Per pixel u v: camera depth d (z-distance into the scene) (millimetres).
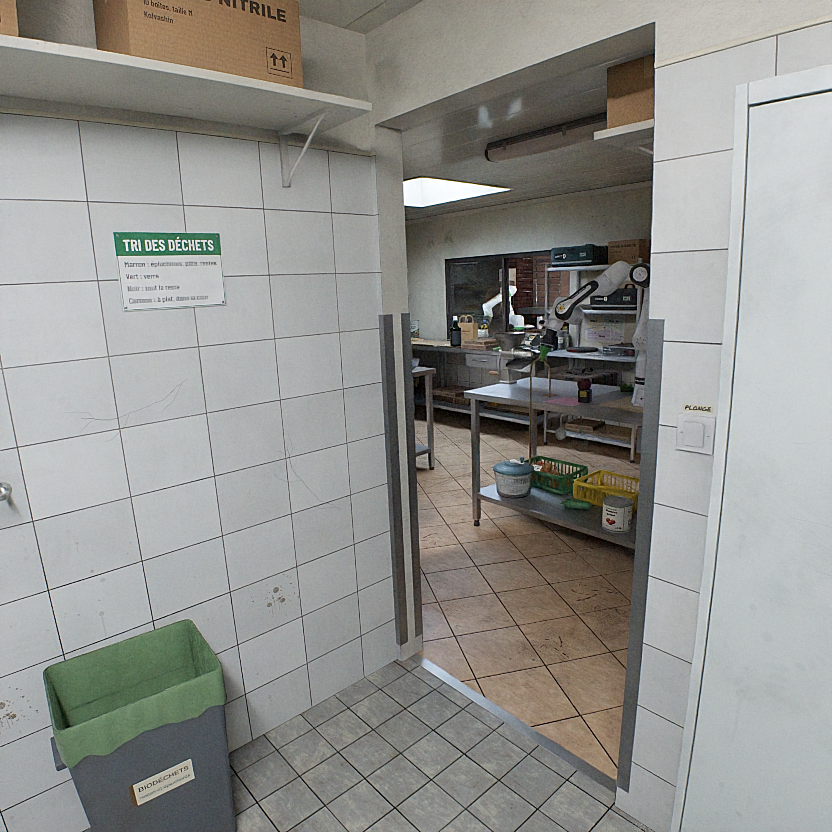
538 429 6103
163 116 1484
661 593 1408
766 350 766
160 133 1483
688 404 1274
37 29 1259
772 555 806
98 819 1307
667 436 1327
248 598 1872
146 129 1458
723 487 850
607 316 5365
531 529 3621
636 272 2684
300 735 1980
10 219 1289
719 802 930
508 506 3455
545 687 2175
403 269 2078
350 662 2216
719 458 842
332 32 1776
